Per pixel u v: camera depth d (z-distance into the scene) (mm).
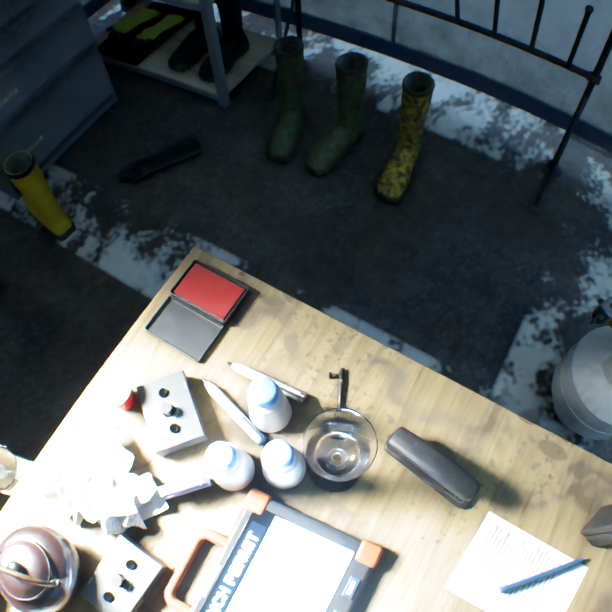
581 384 1389
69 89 2013
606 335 1419
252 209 2013
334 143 2031
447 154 2114
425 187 2040
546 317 1789
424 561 697
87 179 2113
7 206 2073
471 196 2019
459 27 1905
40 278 1912
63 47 1864
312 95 2278
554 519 711
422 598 674
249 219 1993
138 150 2170
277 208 2011
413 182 2052
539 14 1440
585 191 2028
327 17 2202
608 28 1555
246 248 1938
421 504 732
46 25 1732
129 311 1841
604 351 1371
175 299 876
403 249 1920
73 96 2053
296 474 706
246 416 795
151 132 2213
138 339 853
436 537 710
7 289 1897
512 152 2118
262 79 2336
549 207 1993
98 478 735
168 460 768
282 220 1987
